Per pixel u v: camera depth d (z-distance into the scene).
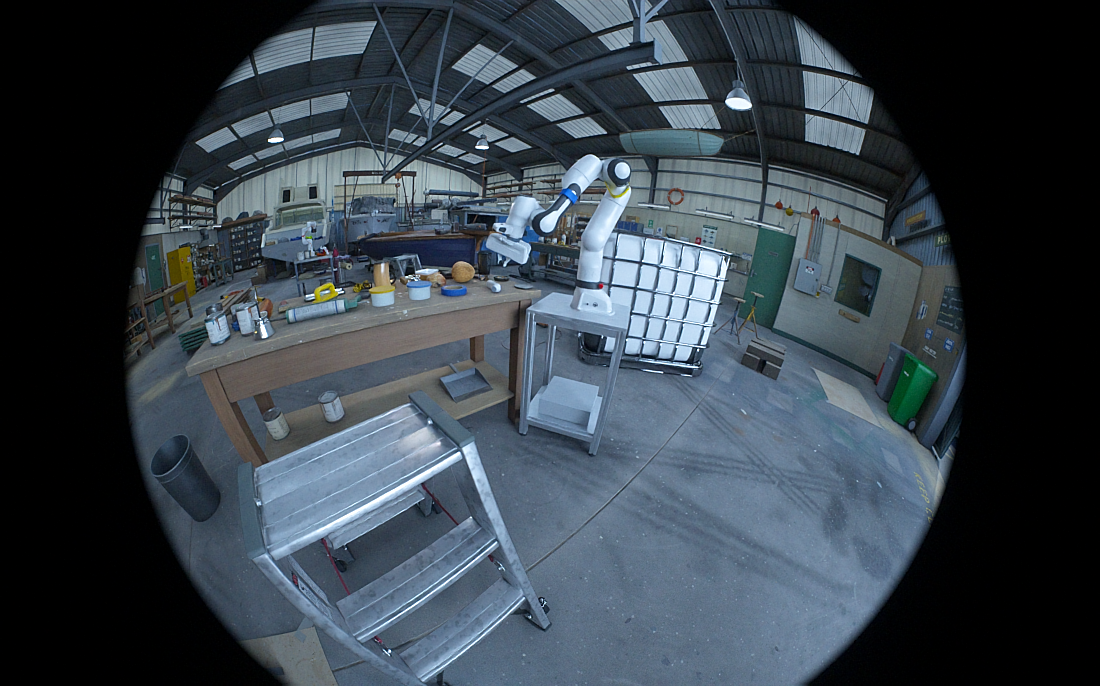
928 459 0.918
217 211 5.928
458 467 0.484
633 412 1.836
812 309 3.674
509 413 1.645
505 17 2.833
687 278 2.026
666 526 1.039
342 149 9.325
